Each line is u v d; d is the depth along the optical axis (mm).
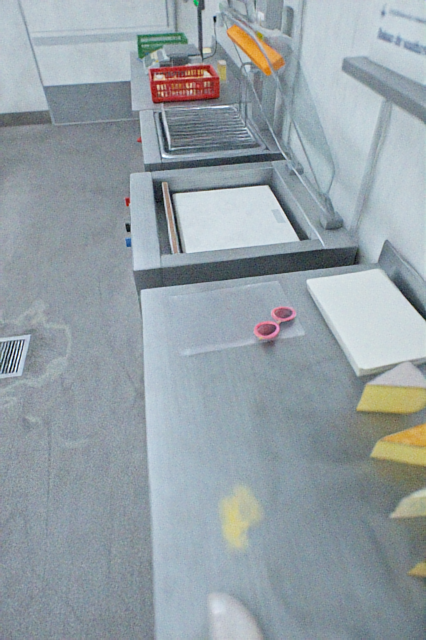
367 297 1052
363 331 964
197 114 2111
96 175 3698
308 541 660
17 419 1851
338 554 646
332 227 1301
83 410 1879
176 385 892
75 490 1610
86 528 1506
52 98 4475
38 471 1670
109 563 1421
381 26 722
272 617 588
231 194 1635
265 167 1656
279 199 1630
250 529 675
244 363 933
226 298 1099
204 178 1643
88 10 4001
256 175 1669
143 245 1257
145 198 1479
